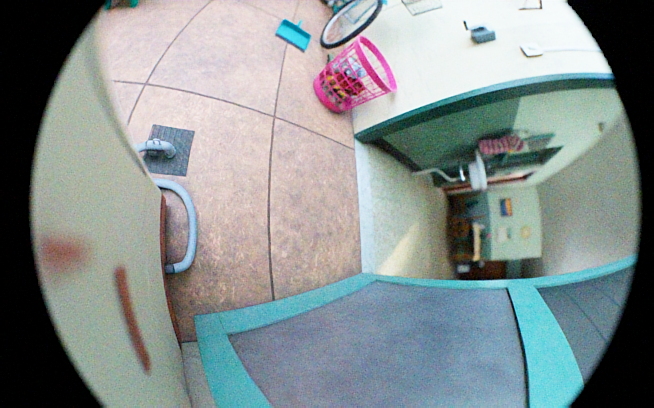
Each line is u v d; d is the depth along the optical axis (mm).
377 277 898
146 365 59
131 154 110
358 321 466
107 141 53
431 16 672
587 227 680
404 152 1521
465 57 591
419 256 1881
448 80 689
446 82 699
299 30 842
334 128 1015
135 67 231
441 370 204
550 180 1821
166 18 243
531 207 2706
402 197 1641
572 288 182
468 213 4027
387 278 861
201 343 265
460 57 613
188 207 427
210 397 174
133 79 242
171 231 394
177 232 409
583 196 775
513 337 195
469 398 113
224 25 488
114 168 73
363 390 198
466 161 1658
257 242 614
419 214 1999
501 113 733
